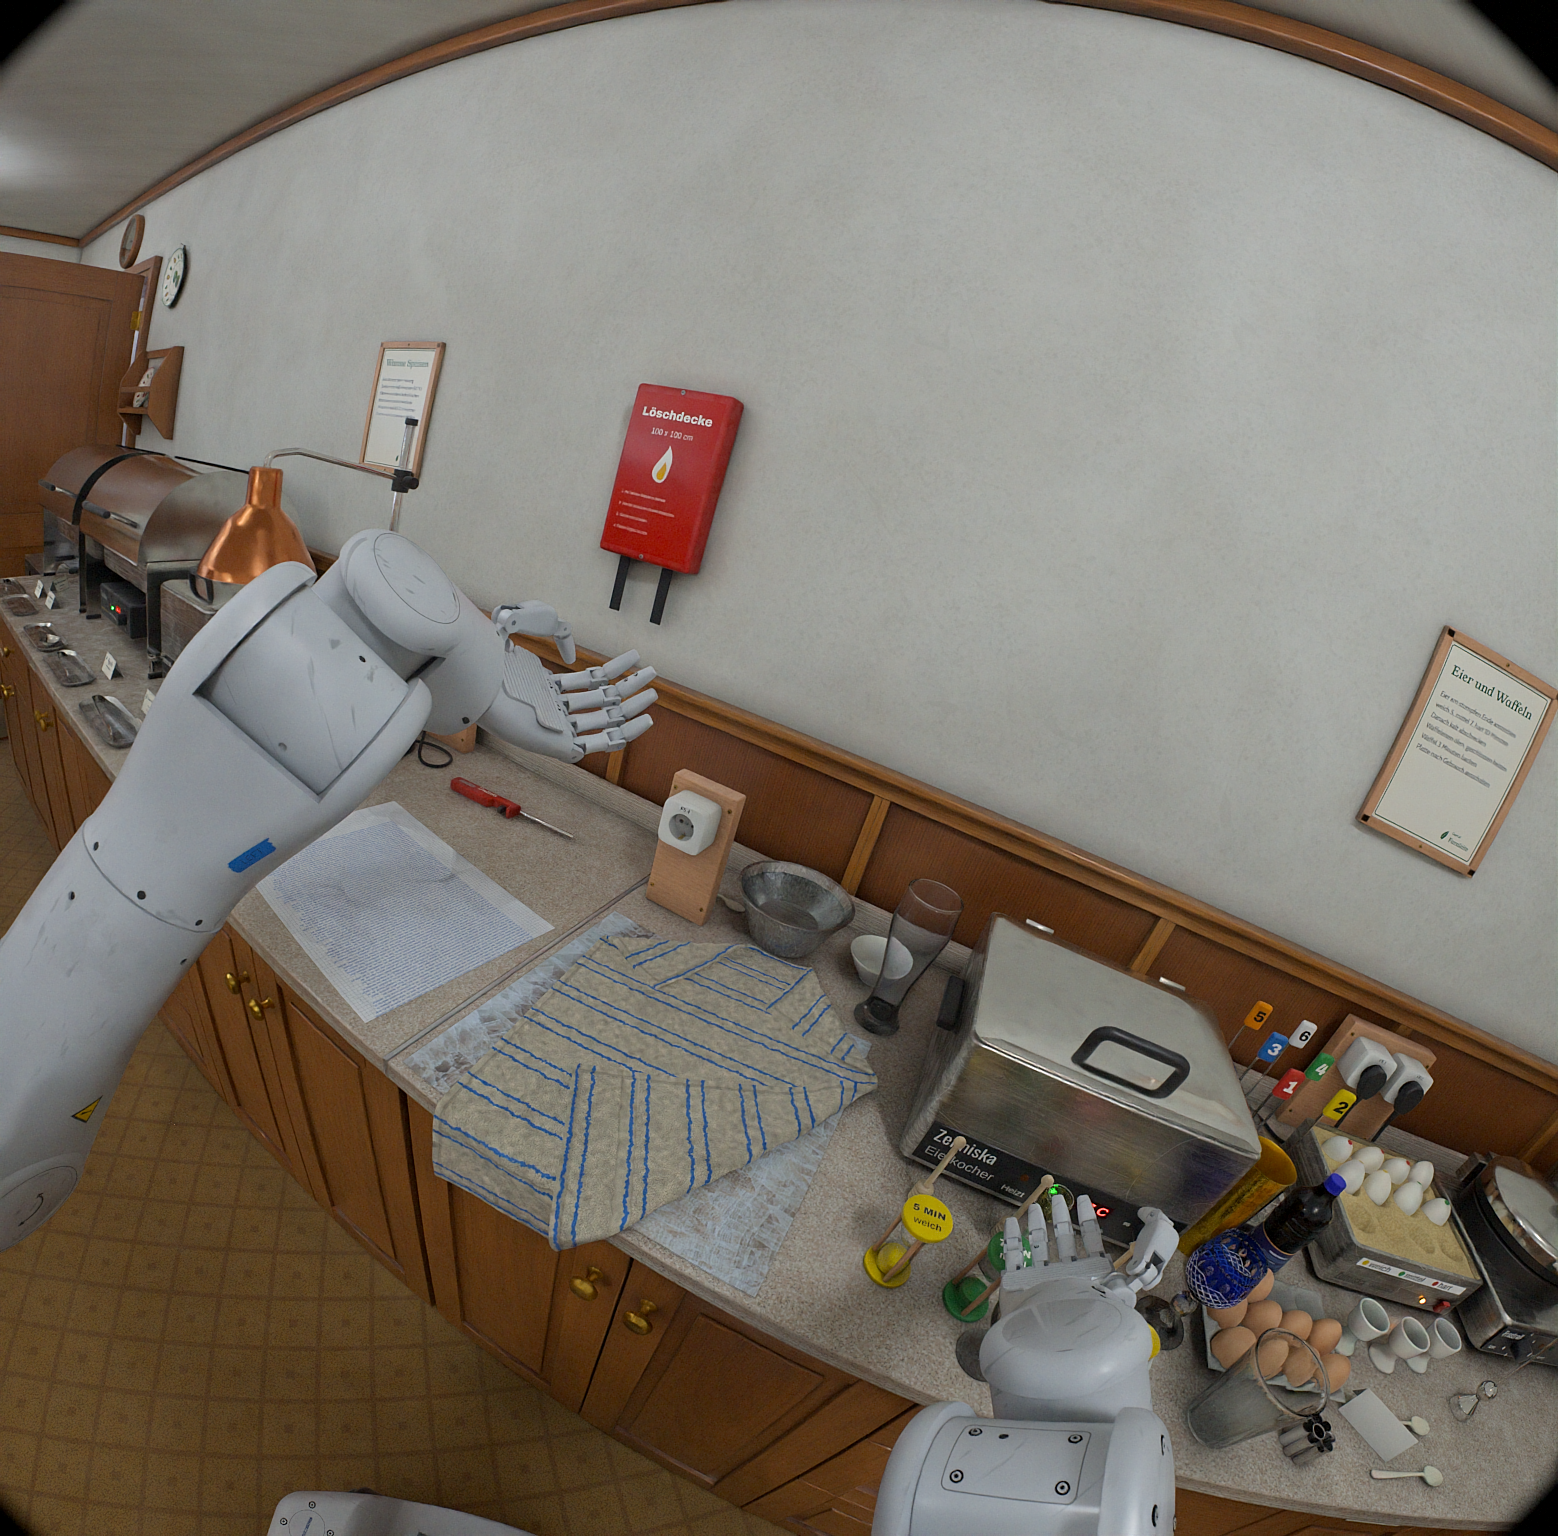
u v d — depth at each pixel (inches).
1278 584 28.55
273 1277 33.81
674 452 38.31
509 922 32.98
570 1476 29.14
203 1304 29.48
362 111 42.04
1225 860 33.25
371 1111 27.33
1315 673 28.80
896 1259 19.87
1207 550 29.72
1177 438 28.73
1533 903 25.02
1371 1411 13.71
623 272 37.84
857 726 40.33
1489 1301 16.58
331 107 43.34
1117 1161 21.28
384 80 39.36
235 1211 36.76
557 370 41.80
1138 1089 21.07
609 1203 19.85
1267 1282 19.14
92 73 27.59
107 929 7.30
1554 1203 18.05
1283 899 32.22
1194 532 29.75
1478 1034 26.74
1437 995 28.80
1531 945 25.39
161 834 7.78
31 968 6.64
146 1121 39.10
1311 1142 26.70
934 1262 21.04
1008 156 27.04
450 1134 21.38
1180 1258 22.35
